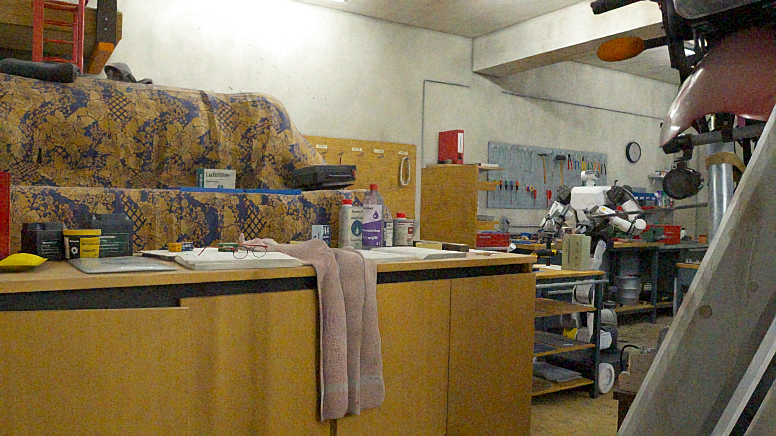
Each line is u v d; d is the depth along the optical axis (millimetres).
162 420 1307
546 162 6419
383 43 5324
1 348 1199
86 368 1253
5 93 2360
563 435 3222
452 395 1987
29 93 2409
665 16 1331
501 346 2122
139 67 4263
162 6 4330
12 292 1223
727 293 247
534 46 5146
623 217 7157
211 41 4528
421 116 5564
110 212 2150
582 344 3847
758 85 909
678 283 4541
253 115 2896
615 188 4089
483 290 2057
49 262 1592
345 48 5128
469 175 3300
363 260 1724
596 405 3728
